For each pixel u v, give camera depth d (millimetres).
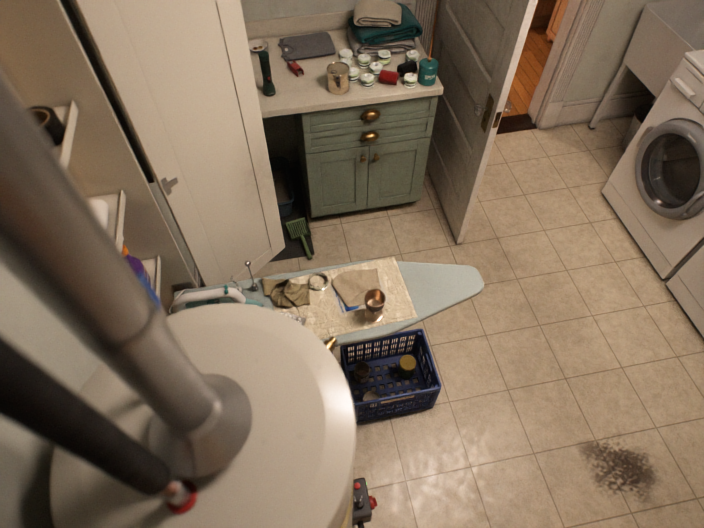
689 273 2539
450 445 2237
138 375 551
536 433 2268
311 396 875
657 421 2300
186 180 1390
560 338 2549
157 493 653
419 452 2220
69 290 407
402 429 2280
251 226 1759
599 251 2876
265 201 1738
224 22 1201
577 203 3097
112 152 1205
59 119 1009
